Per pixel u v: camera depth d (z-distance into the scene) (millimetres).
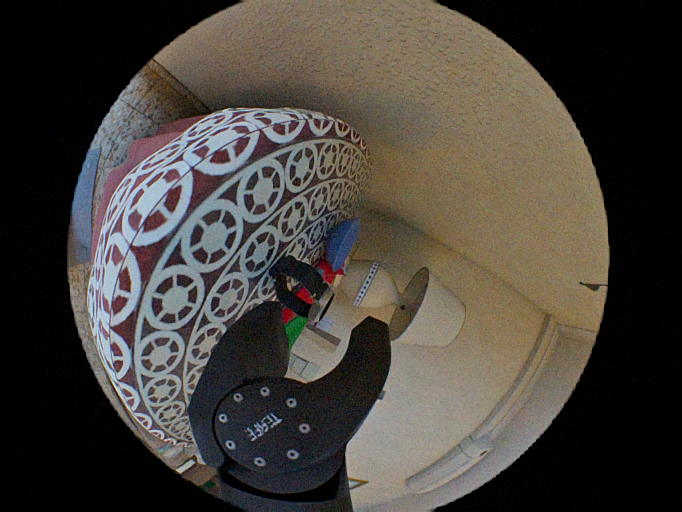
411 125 261
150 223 52
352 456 699
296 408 51
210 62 156
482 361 661
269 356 109
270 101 326
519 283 569
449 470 369
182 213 68
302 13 65
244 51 146
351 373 70
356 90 230
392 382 749
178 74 157
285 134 109
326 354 826
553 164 98
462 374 677
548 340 523
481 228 445
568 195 101
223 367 62
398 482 551
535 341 568
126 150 193
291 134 115
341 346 818
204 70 181
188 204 71
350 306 832
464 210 425
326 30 104
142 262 52
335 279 528
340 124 170
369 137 358
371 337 97
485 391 616
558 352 380
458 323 415
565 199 114
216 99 331
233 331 87
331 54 157
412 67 136
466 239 580
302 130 124
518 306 648
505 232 369
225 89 280
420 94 181
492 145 184
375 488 567
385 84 192
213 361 64
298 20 81
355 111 289
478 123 166
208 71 190
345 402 55
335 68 188
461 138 219
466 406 628
